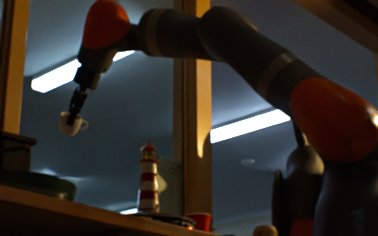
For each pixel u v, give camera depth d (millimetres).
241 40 1858
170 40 2015
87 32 2144
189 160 2918
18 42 2406
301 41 5136
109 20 2117
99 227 1799
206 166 2923
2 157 1909
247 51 1854
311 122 1694
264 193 9106
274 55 1843
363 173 1723
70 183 1854
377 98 6140
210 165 2943
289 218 2762
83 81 2160
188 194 2874
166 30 2010
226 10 1905
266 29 4966
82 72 2161
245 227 10116
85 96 2136
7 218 1711
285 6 4666
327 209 1654
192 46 2030
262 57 1845
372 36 4399
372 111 1699
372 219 1560
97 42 2132
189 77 3038
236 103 6246
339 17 4176
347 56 5365
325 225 1643
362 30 4326
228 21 1875
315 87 1729
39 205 1614
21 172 1763
